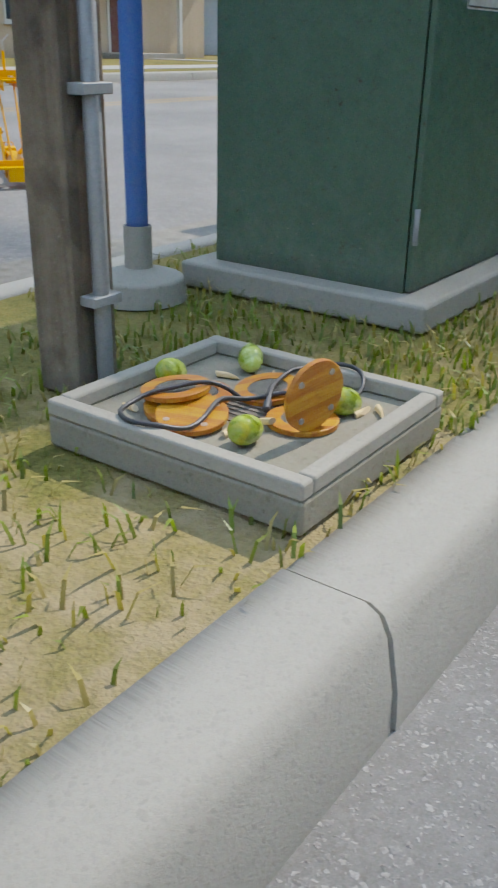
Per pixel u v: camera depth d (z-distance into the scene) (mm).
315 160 1799
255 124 1854
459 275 1937
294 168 1834
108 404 1252
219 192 1968
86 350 1370
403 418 1168
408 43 1607
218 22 1825
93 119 1223
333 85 1721
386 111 1675
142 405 1251
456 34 1643
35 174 1276
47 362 1403
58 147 1231
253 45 1795
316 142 1784
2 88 4393
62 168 1240
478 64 1756
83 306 1339
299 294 1861
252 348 1369
